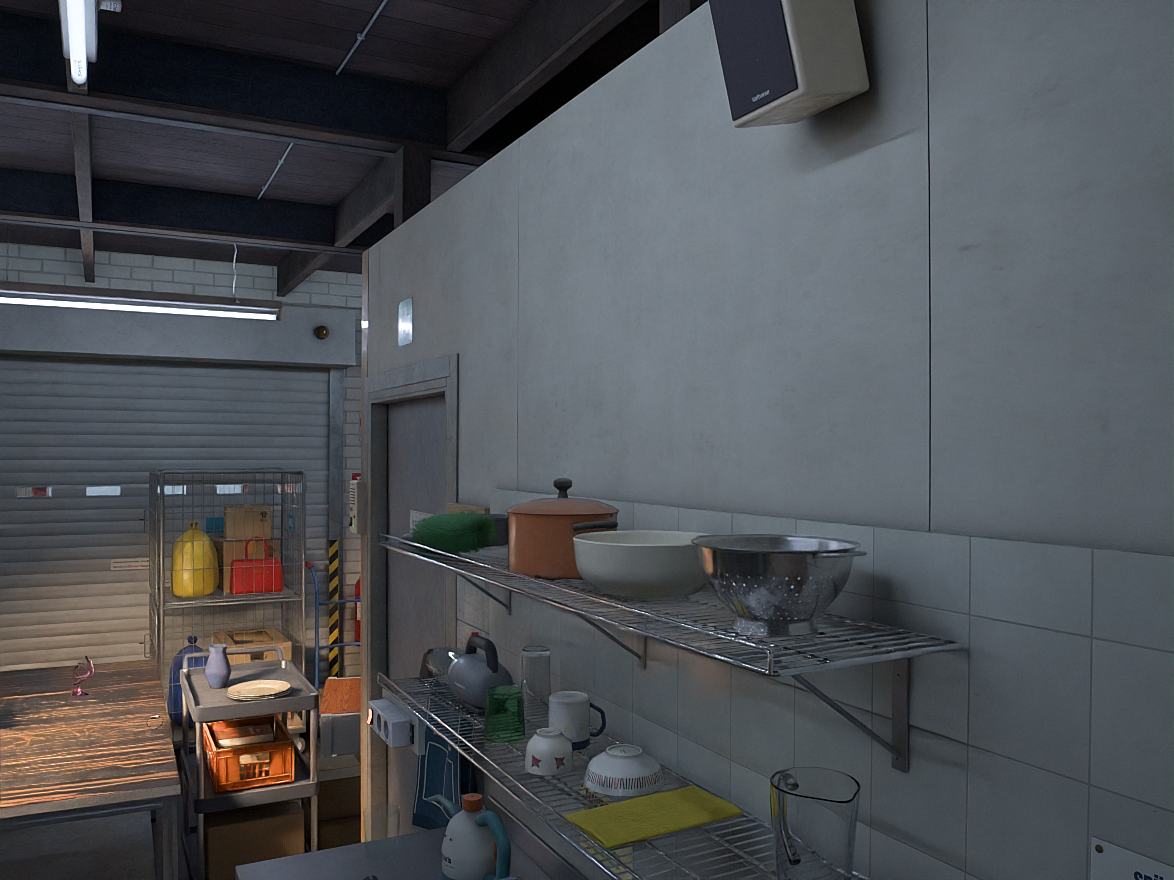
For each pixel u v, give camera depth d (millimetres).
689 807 1372
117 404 5654
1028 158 998
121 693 3829
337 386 6280
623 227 1778
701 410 1545
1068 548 936
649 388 1691
